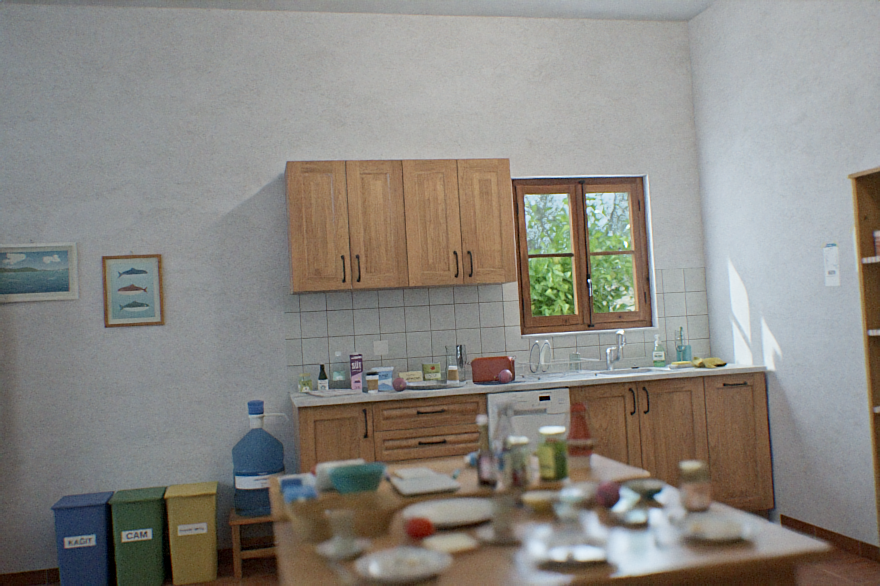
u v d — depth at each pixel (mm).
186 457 4594
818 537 4369
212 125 4715
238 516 4377
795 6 4365
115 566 4477
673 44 5374
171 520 4240
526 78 5142
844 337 4123
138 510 4203
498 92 5097
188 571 4249
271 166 4775
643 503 2200
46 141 4519
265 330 4721
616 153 5248
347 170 4536
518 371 5012
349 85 4898
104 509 4188
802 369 4447
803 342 4429
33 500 4415
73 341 4498
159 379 4584
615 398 4549
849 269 4066
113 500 4180
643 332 5226
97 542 4158
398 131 4948
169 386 4593
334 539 1994
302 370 4755
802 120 4353
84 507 4143
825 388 4277
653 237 5274
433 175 4646
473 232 4674
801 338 4443
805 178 4351
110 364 4533
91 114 4576
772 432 4730
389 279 4556
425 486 2402
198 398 4624
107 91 4601
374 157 4909
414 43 4997
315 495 2308
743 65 4835
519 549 1828
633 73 5301
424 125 4985
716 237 5195
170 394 4592
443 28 5041
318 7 4808
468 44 5071
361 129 4900
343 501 2186
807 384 4413
